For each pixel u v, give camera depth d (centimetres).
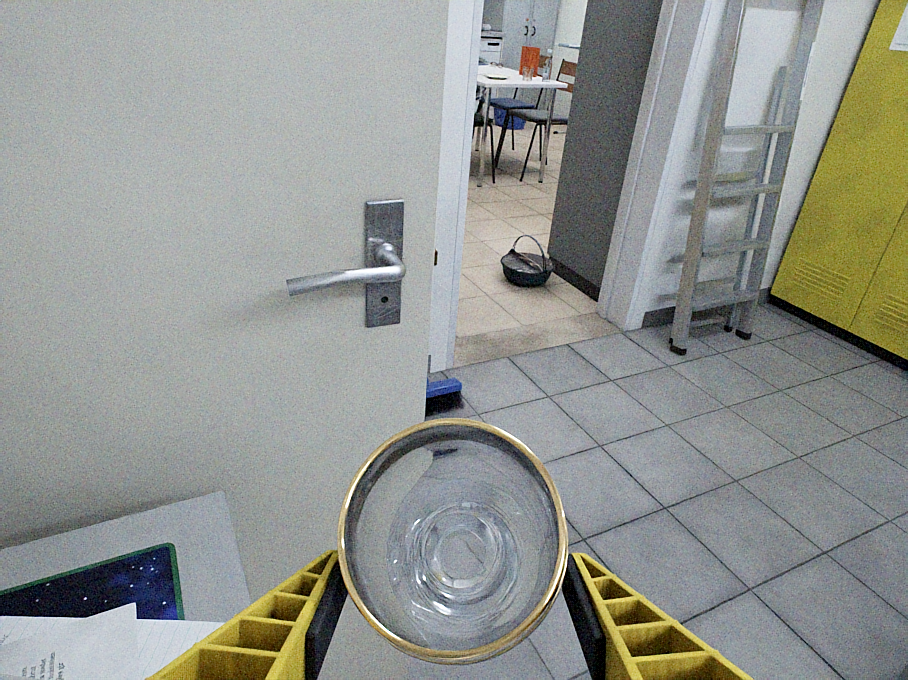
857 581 160.8
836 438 214.9
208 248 58.4
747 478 192.8
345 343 70.1
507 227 384.9
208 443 68.8
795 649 142.2
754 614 149.4
